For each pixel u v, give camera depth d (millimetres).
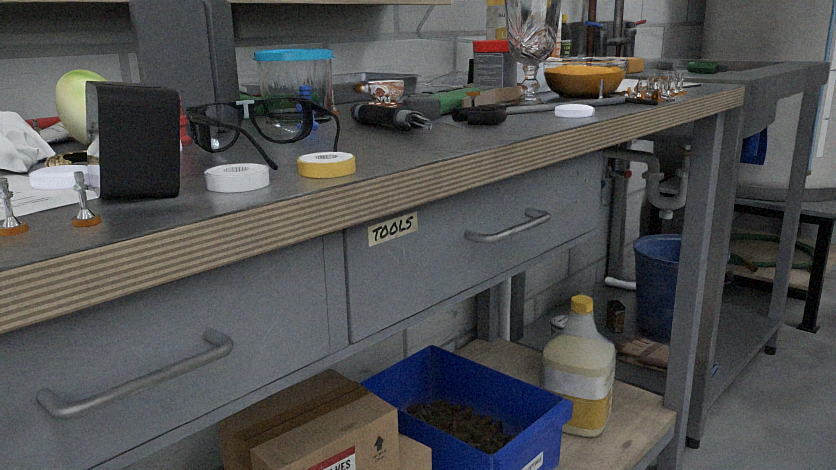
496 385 1376
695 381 1591
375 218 588
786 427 1719
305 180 565
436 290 717
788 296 2264
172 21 740
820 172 2233
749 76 1433
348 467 961
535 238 849
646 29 2287
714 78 1406
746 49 2205
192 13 755
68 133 772
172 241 447
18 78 909
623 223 2340
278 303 559
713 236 1479
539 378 1624
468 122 824
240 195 520
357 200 567
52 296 396
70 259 400
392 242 649
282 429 962
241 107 716
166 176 504
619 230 2336
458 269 739
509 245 807
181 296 490
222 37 816
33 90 926
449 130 809
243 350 541
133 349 470
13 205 502
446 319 1751
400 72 1449
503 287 1844
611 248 2375
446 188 654
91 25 965
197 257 464
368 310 643
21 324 387
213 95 794
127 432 479
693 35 2600
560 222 889
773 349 2078
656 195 1979
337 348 627
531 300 2066
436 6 1492
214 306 512
